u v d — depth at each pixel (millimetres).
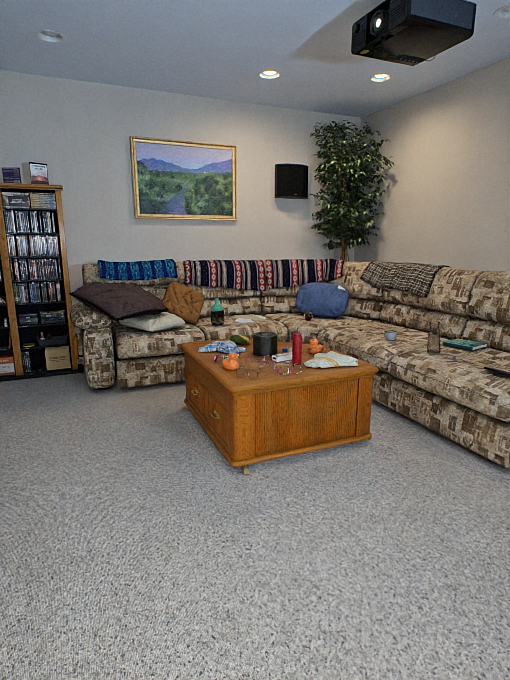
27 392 3390
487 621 1359
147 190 4020
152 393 3370
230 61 3254
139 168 3953
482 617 1373
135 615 1379
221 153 4215
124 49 3050
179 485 2109
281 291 4296
